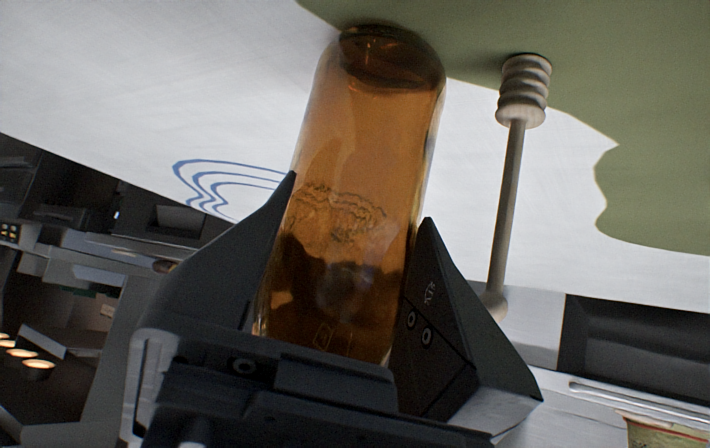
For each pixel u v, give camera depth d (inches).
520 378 4.62
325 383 3.74
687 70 6.44
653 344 53.75
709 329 51.29
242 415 3.45
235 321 3.83
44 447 68.92
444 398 4.89
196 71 10.12
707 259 15.23
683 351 51.97
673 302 24.44
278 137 13.15
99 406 74.77
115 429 77.42
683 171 9.47
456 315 5.10
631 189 11.00
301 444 3.54
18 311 112.99
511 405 4.53
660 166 9.49
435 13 6.53
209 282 4.07
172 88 11.37
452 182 13.54
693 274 17.62
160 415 3.40
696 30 5.68
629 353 54.79
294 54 8.50
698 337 51.61
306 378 3.71
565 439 54.53
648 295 24.08
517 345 34.98
